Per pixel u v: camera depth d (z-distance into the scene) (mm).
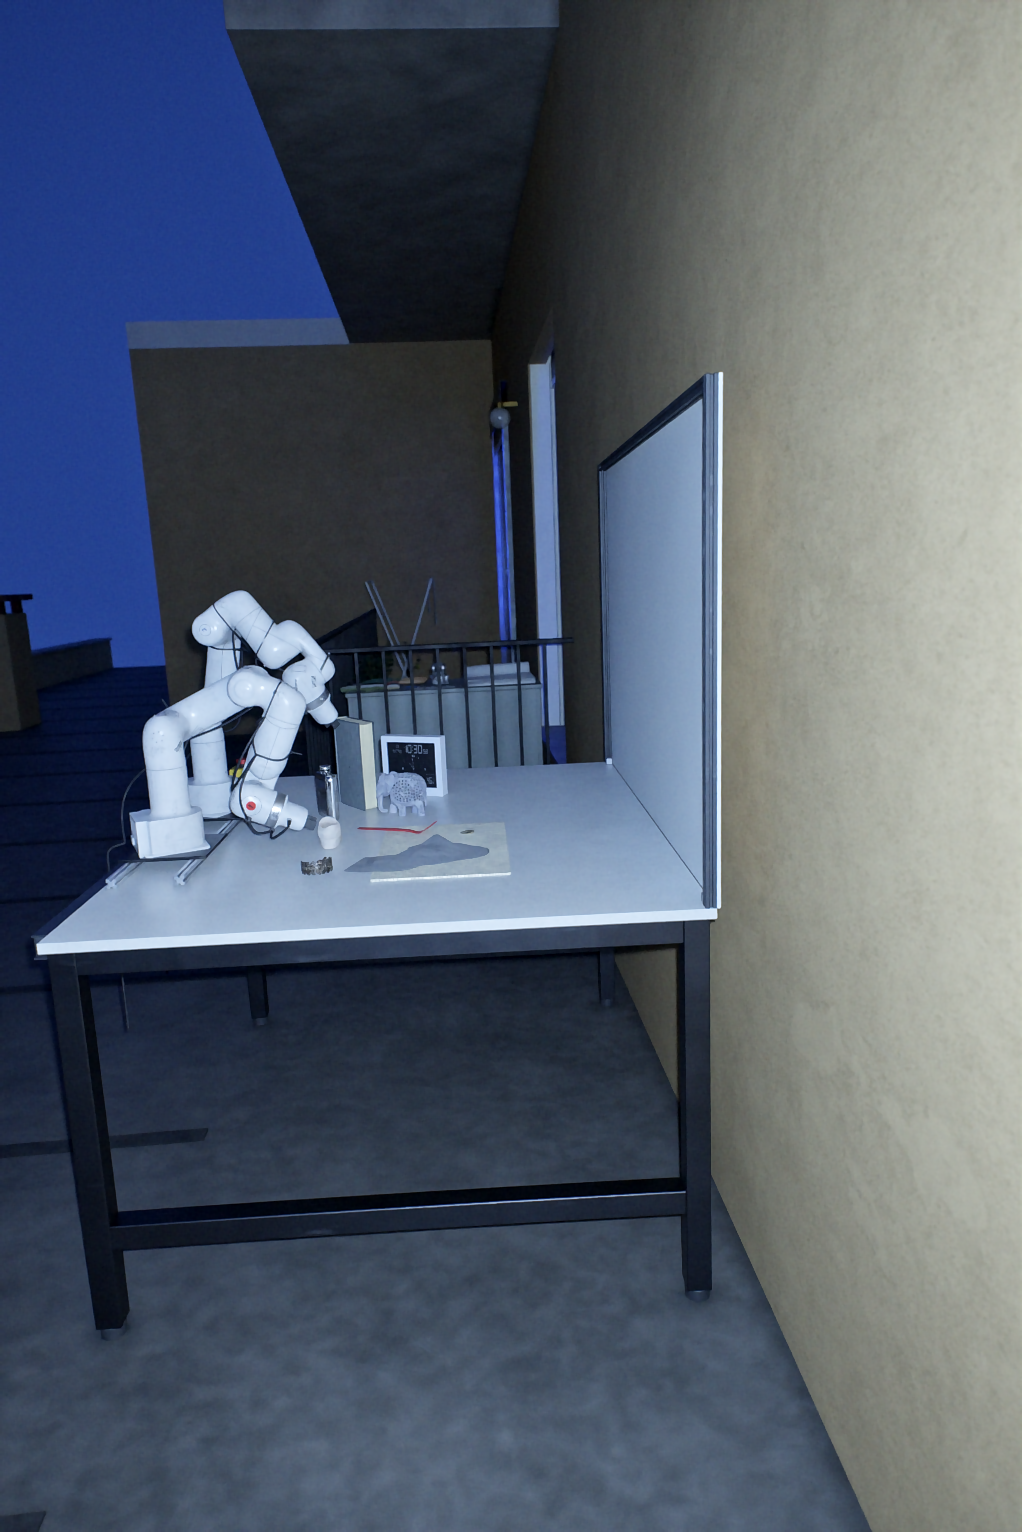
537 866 1937
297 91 3927
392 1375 1686
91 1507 1482
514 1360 1706
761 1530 1401
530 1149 2310
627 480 2393
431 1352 1731
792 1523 1410
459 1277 1907
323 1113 2503
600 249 2946
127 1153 2371
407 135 4347
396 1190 2180
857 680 1268
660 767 2127
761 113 1524
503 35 3583
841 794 1339
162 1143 2401
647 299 2356
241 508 8331
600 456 3129
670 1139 2327
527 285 5083
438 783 2570
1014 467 906
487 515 8474
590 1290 1859
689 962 1689
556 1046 2796
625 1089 2554
